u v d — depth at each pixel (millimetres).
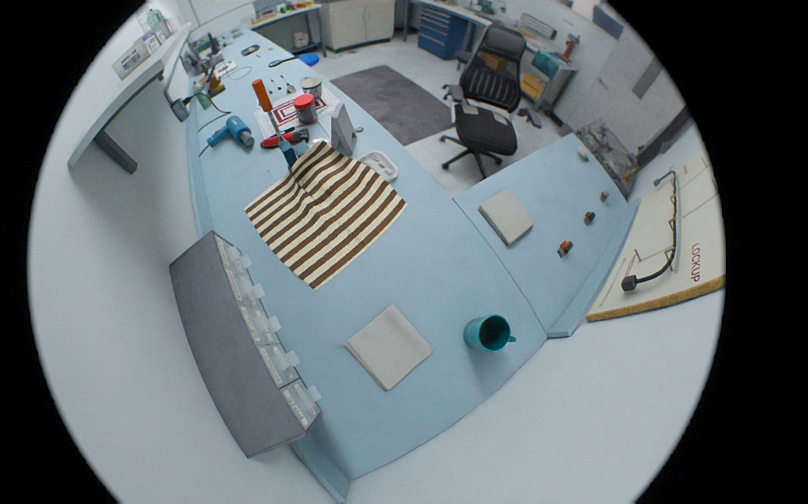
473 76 1151
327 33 2153
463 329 529
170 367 227
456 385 490
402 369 499
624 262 403
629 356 206
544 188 655
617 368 215
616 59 660
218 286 325
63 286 82
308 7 1527
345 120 595
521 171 673
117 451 65
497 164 1779
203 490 130
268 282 565
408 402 481
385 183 630
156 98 418
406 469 378
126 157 237
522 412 335
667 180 349
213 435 222
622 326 277
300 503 250
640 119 856
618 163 749
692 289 111
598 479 89
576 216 627
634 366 180
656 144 829
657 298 199
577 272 567
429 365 506
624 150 804
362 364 501
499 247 590
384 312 529
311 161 604
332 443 449
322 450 435
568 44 1040
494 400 450
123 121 238
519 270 571
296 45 2230
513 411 359
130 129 271
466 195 637
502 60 997
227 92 866
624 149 808
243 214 625
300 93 797
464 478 261
